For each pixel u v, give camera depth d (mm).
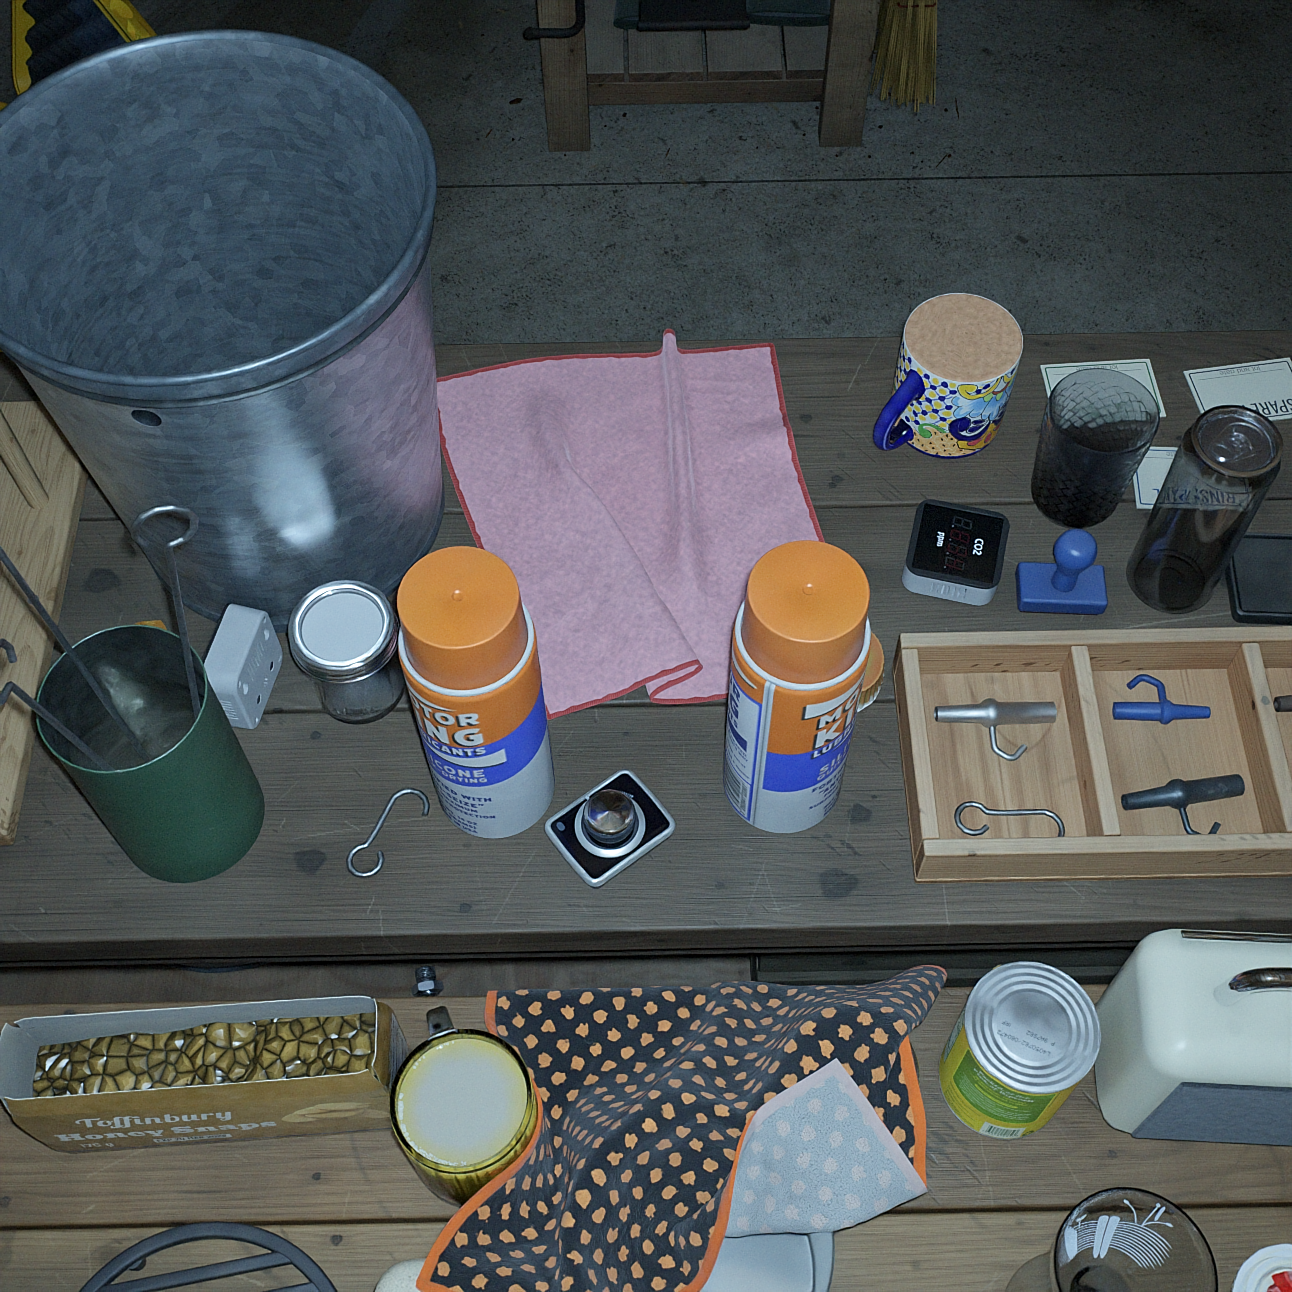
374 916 1084
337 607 1109
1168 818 1107
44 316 1092
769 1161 892
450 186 2448
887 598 1210
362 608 1108
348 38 2622
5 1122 986
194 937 1078
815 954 1484
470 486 1264
